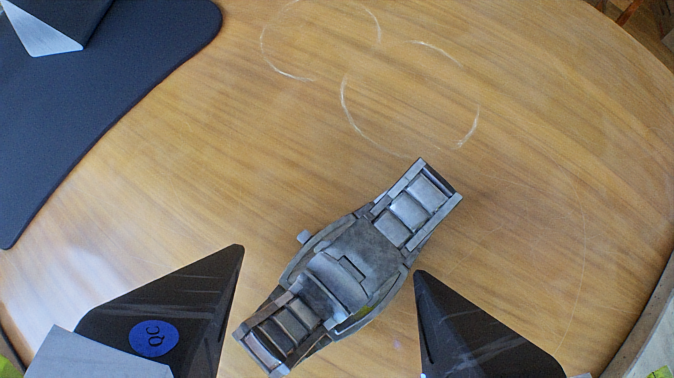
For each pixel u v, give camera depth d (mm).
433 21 153
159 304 61
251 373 110
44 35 140
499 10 156
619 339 102
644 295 106
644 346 85
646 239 114
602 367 99
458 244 121
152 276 122
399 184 104
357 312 107
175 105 145
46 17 128
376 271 98
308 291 102
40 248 127
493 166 129
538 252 118
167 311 60
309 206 128
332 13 157
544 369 57
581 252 116
